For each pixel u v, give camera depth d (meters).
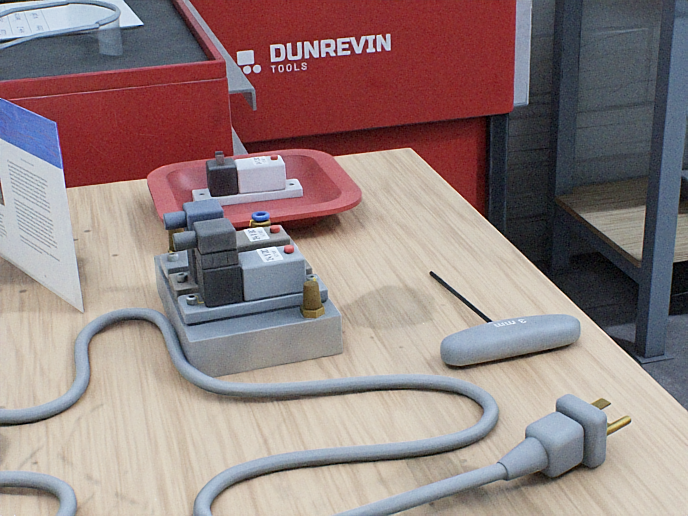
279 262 0.644
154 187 0.867
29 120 0.695
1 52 1.164
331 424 0.586
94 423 0.595
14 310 0.727
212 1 1.838
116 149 1.056
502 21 1.986
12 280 0.771
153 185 0.871
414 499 0.501
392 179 0.935
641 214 2.646
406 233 0.824
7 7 1.381
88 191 0.934
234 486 0.538
